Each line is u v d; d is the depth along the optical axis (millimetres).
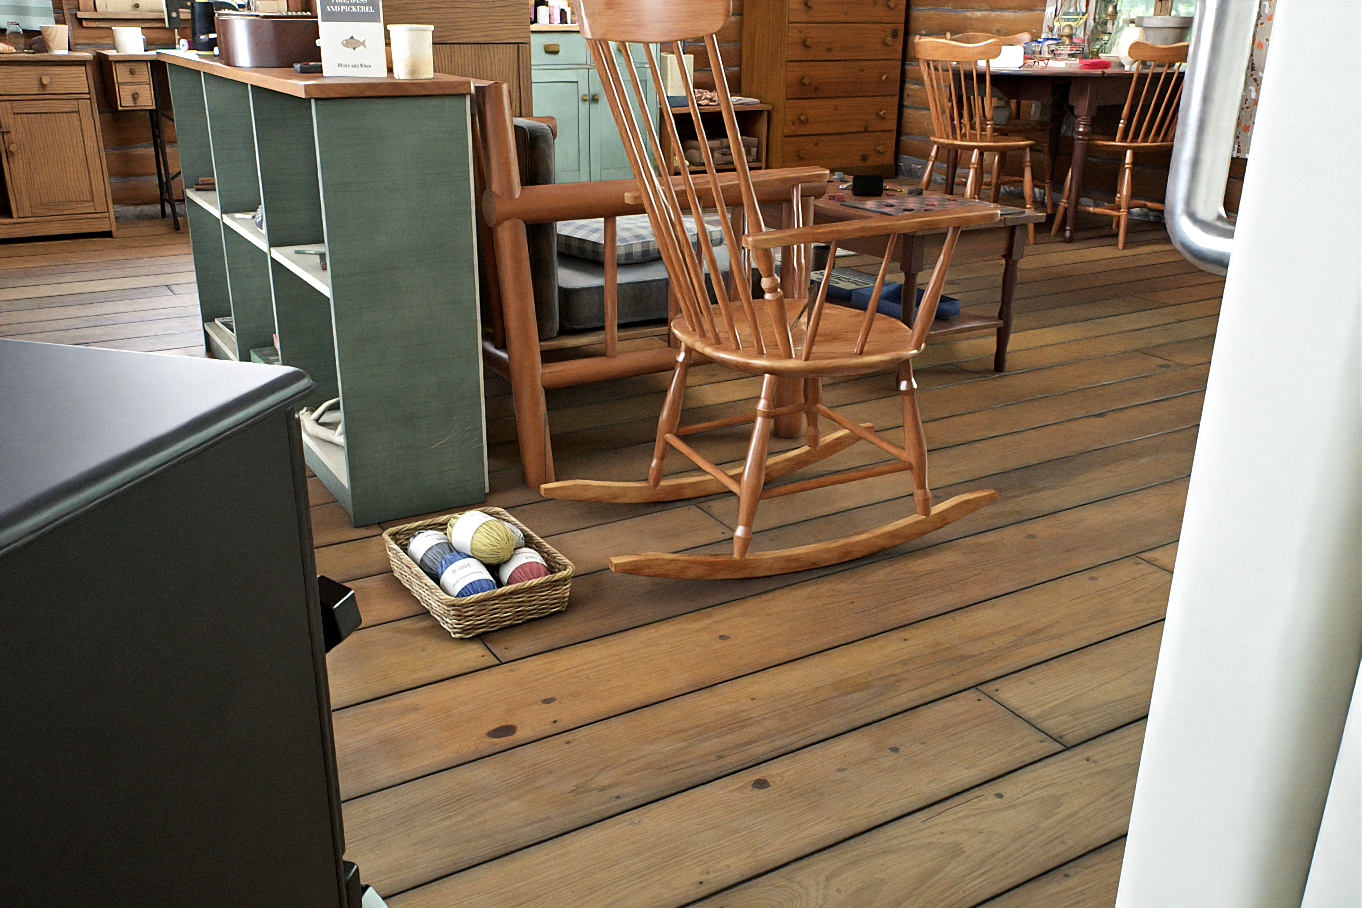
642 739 1719
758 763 1671
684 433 2480
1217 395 307
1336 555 290
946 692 1846
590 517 2460
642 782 1625
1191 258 352
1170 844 345
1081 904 1415
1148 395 3275
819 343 2232
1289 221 281
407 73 2198
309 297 2694
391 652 1941
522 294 2428
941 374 3446
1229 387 302
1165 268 4889
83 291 4304
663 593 2145
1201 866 336
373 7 2224
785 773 1647
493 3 3761
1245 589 309
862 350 2115
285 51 2527
